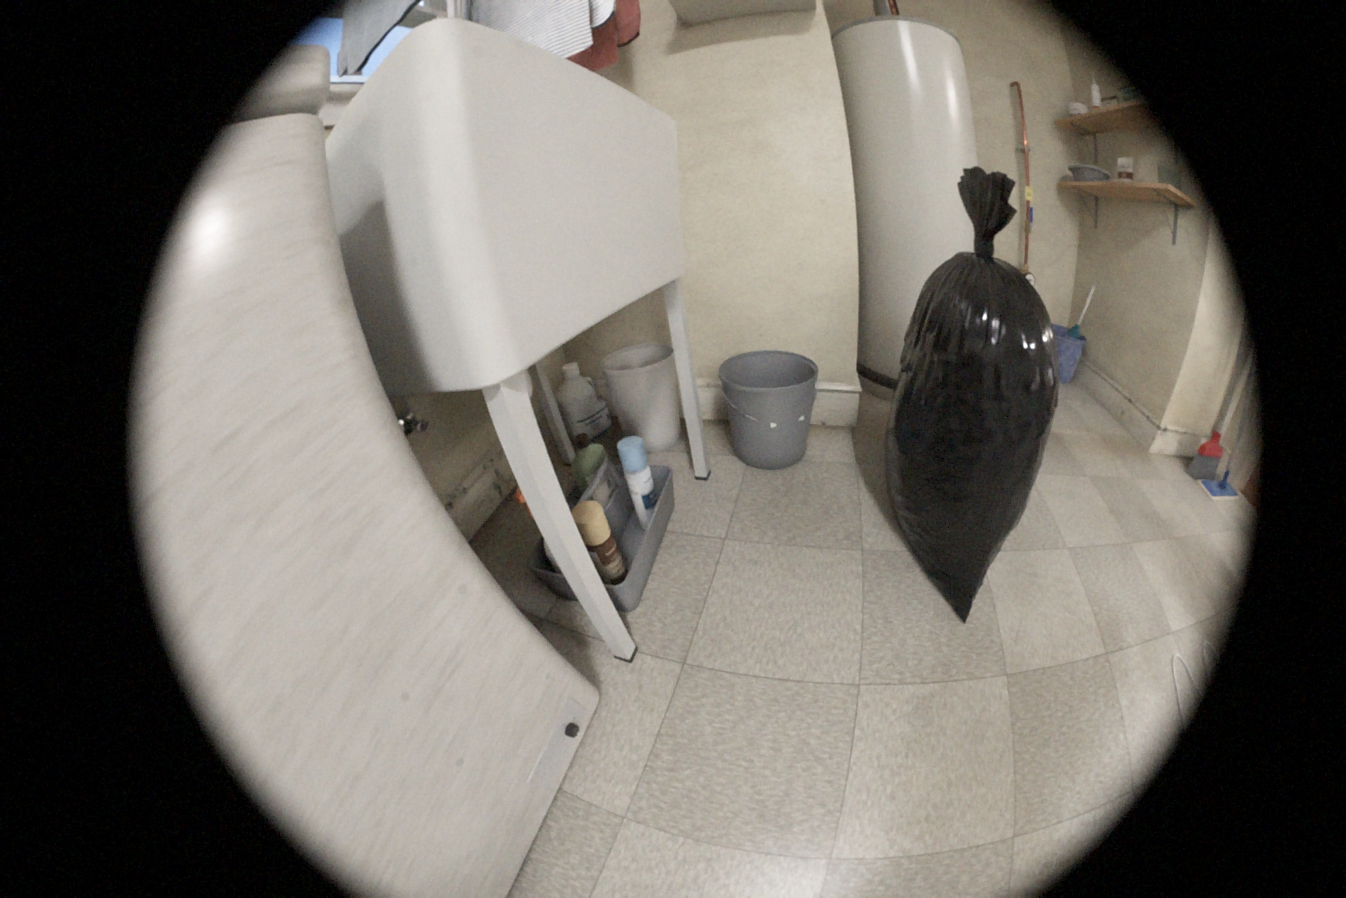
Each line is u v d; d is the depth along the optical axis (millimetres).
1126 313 684
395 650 169
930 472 541
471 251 210
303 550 114
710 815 311
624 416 1034
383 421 180
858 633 538
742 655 548
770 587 661
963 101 508
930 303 525
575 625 628
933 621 511
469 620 249
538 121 215
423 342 261
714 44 523
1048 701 281
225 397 65
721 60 555
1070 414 933
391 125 126
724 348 1081
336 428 142
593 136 297
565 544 390
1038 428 349
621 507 822
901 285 959
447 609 227
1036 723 263
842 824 262
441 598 223
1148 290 506
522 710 294
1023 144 777
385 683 151
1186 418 445
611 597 612
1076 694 256
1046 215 937
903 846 200
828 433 1067
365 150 139
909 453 600
